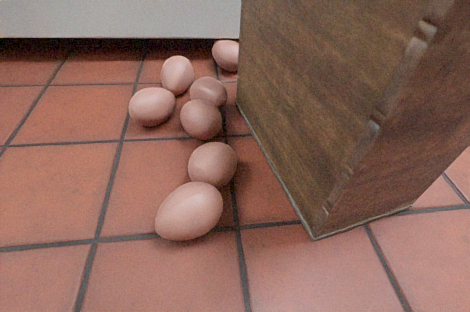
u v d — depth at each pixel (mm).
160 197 336
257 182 361
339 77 207
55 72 525
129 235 300
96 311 246
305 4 228
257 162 387
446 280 284
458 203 357
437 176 296
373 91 178
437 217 339
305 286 272
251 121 423
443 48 144
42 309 245
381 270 288
